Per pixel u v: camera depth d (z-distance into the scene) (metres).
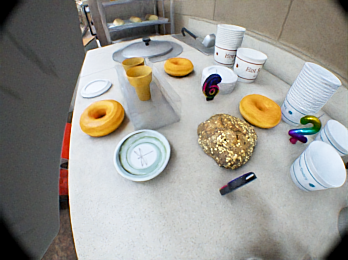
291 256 0.110
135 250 0.131
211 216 0.161
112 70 0.451
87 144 0.239
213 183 0.193
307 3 0.233
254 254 0.122
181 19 0.879
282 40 0.367
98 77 0.420
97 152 0.227
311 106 0.209
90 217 0.154
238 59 0.357
